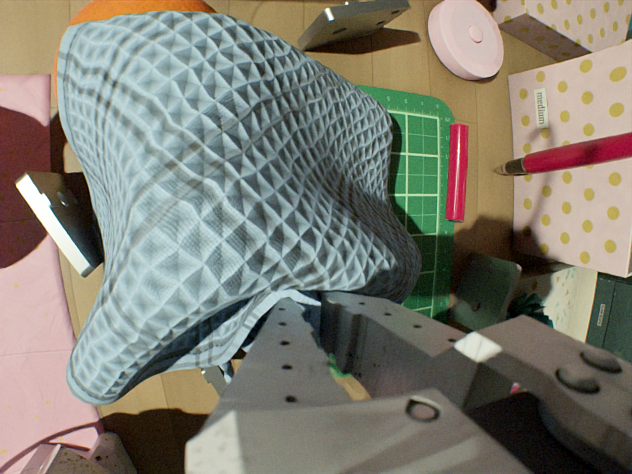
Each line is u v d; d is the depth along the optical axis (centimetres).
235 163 7.5
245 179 7.5
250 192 7.4
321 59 18.6
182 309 7.2
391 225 16.2
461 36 19.8
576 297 30.8
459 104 22.3
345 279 9.7
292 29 17.8
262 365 5.9
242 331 10.9
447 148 22.0
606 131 16.7
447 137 21.9
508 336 5.1
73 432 16.2
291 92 10.3
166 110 7.2
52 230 11.3
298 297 9.6
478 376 5.3
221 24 8.5
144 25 7.5
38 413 15.4
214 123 7.5
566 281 29.6
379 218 15.4
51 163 14.5
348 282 9.9
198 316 7.8
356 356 8.9
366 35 19.3
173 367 12.6
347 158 14.1
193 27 8.0
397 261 12.3
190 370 18.5
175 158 6.9
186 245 6.7
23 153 13.8
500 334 5.2
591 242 18.7
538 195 22.8
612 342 111.1
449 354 5.8
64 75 8.4
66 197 13.7
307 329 7.7
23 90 13.3
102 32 7.7
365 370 8.6
